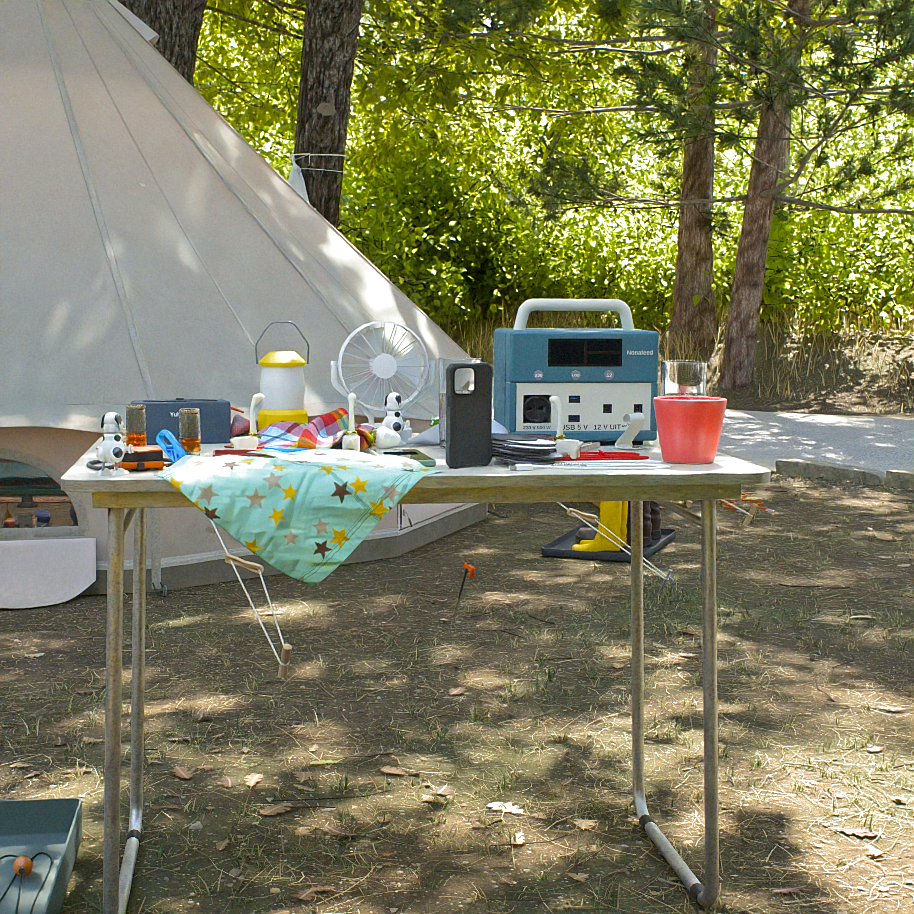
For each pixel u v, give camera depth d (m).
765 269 14.279
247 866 2.459
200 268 5.250
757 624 4.224
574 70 9.901
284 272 5.434
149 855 2.526
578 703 3.467
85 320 4.807
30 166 5.247
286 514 2.028
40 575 4.564
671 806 2.773
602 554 5.271
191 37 10.688
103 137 5.485
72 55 5.719
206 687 3.587
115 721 2.080
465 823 2.687
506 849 2.564
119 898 2.285
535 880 2.430
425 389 2.538
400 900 2.346
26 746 3.120
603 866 2.490
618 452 2.339
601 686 3.604
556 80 9.850
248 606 4.499
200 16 10.738
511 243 16.335
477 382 2.147
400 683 3.636
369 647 3.996
